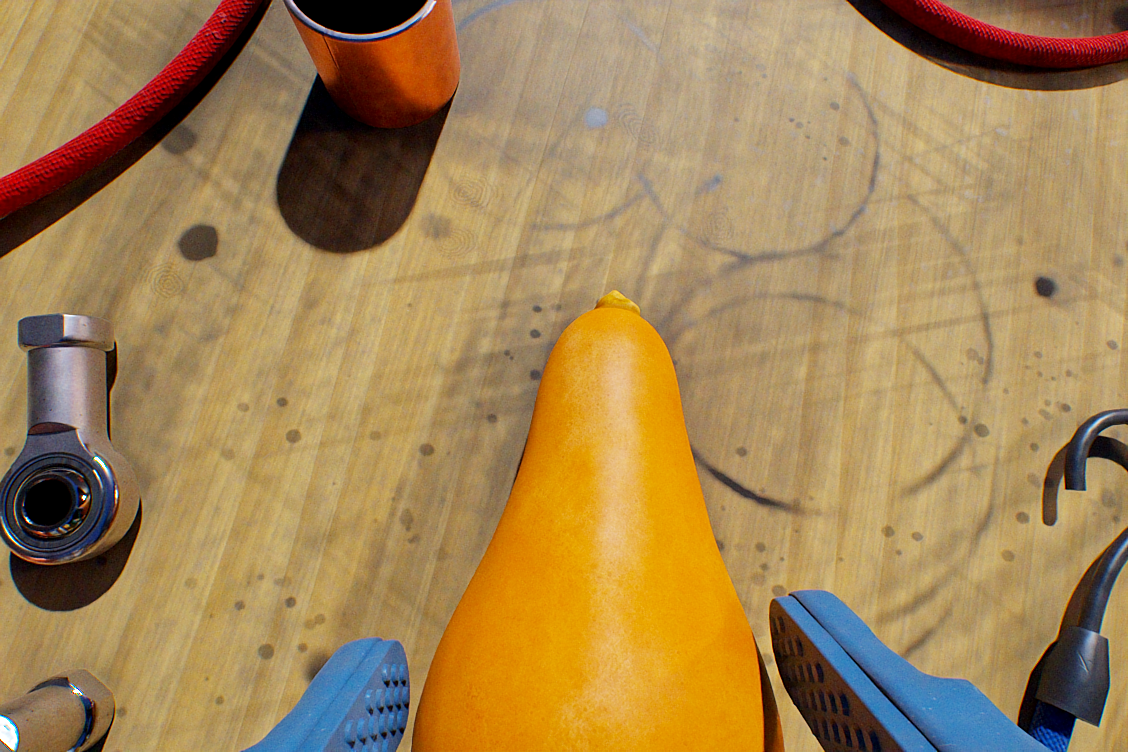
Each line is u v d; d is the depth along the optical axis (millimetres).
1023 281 179
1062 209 184
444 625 154
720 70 186
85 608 151
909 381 172
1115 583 165
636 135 181
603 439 125
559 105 181
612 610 101
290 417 161
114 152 168
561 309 170
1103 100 192
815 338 173
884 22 192
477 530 159
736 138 183
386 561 156
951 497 167
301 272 168
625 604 102
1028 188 185
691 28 188
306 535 156
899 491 167
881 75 189
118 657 149
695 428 167
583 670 95
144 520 155
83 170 165
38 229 166
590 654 96
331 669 103
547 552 111
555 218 175
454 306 169
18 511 140
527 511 119
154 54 177
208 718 148
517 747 91
